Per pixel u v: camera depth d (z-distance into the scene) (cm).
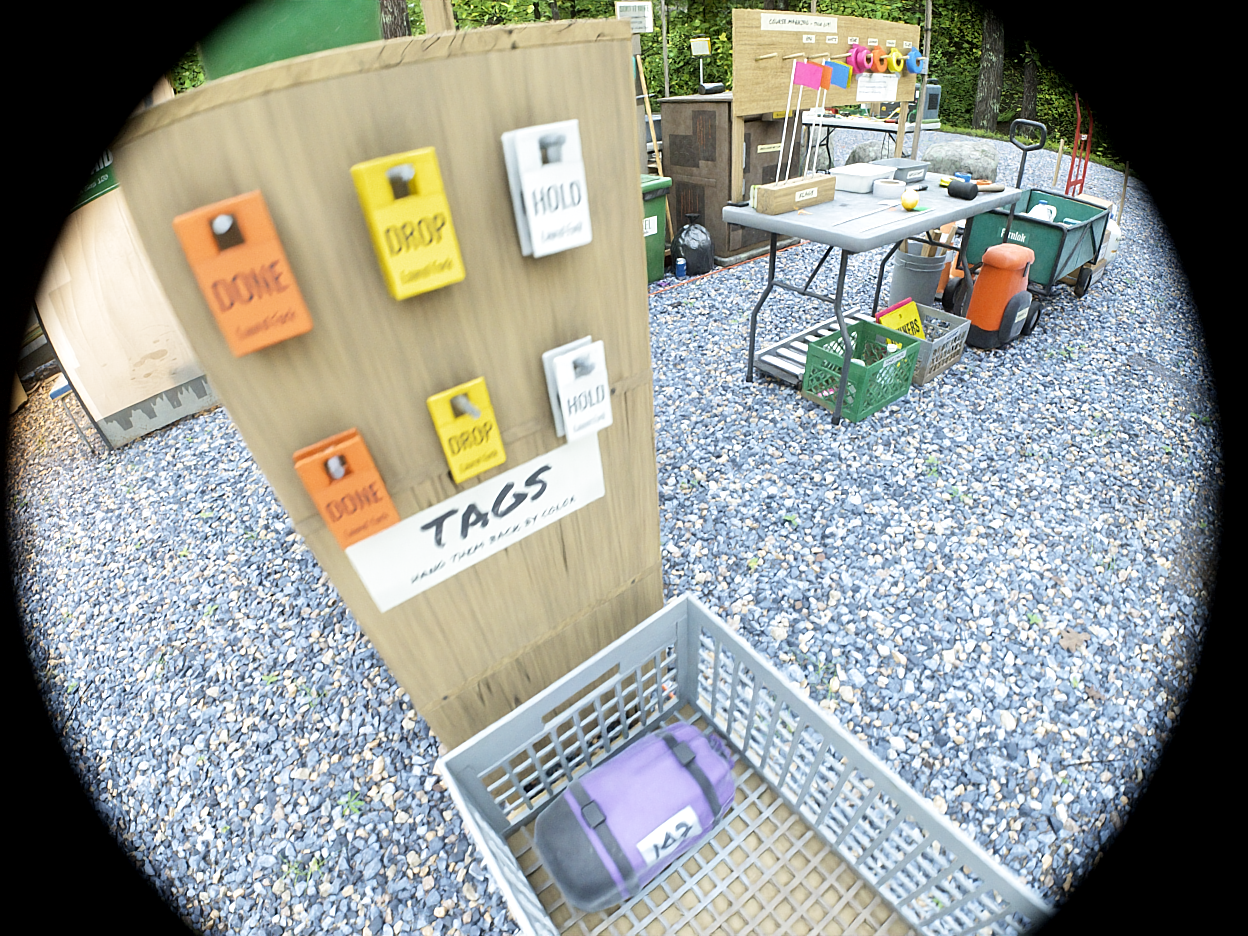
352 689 135.1
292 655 143.4
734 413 218.8
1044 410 200.3
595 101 43.6
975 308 232.1
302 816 109.6
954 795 100.4
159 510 205.6
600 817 65.6
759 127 314.9
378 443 47.8
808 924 65.2
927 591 140.4
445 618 63.3
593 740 119.7
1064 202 268.4
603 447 64.8
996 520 157.8
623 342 58.6
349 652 143.6
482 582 64.0
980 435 192.6
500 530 61.5
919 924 59.9
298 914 93.8
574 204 43.1
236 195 32.5
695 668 83.1
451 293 45.1
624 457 67.9
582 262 50.9
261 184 33.1
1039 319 264.5
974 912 49.3
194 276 33.3
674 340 275.2
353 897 96.5
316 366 41.4
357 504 44.9
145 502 210.4
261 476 216.7
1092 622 126.5
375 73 33.6
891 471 180.5
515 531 63.0
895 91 202.7
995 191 189.9
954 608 136.5
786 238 379.8
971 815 97.3
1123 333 248.8
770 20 154.6
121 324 222.7
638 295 56.7
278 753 121.5
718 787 70.4
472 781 64.1
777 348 243.1
